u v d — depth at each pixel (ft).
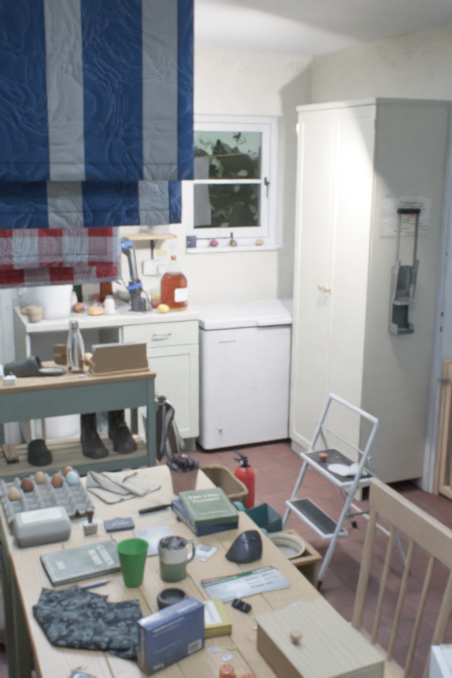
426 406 13.577
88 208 1.854
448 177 12.581
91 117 1.748
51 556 6.741
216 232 17.068
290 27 12.904
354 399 13.247
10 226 1.807
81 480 8.587
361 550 11.804
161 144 1.818
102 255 2.527
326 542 12.044
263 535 7.248
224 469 12.366
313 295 14.330
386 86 14.098
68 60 1.688
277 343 15.508
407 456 13.666
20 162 1.700
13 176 1.704
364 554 7.294
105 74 1.739
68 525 7.199
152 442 11.201
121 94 1.763
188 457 8.395
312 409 14.741
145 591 6.306
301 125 14.180
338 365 13.668
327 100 16.111
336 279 13.488
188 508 7.418
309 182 14.119
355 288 12.921
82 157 1.758
